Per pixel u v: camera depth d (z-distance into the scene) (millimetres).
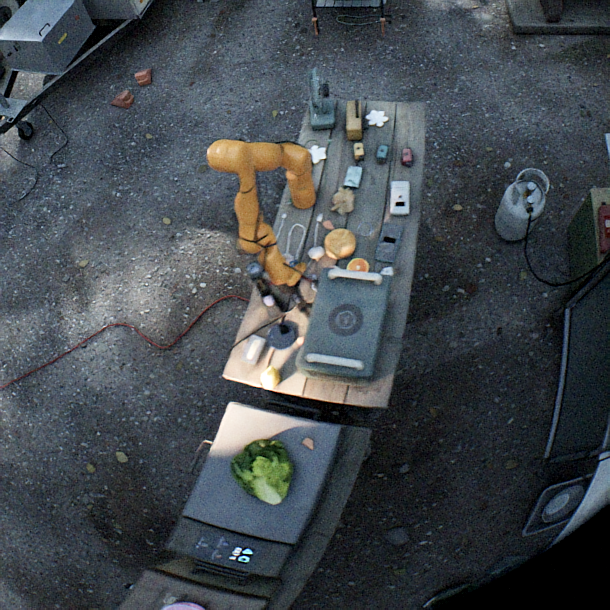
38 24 3615
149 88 3761
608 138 1389
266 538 712
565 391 1063
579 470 544
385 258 1408
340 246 1466
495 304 1689
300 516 756
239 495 862
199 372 1894
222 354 1946
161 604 496
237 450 995
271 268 1274
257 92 3387
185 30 4267
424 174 2435
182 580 607
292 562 771
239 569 619
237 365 1258
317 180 1769
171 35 4257
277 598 602
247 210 1240
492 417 1241
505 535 603
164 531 1181
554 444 875
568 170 2060
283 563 615
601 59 2522
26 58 3663
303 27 3827
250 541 710
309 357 1017
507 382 1348
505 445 1087
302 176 1538
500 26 3131
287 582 679
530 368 1344
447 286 1867
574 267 1567
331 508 956
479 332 1615
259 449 951
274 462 906
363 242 1495
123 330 2170
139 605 489
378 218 1551
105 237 2713
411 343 1709
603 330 988
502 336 1541
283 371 1202
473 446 1161
